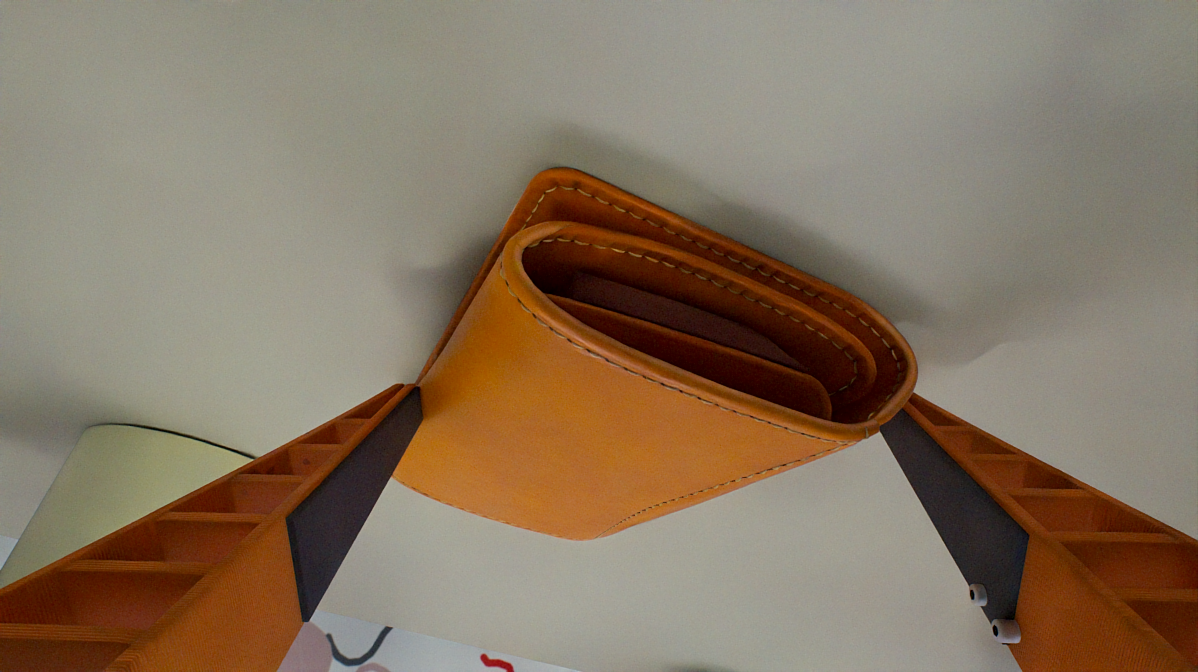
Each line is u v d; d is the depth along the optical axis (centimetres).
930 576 23.6
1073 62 7.9
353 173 11.9
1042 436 14.7
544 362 10.4
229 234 14.3
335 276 14.9
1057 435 14.6
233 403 22.8
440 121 10.5
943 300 11.7
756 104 9.2
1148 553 8.1
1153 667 6.3
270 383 20.7
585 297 10.4
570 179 10.7
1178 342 11.4
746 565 26.8
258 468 10.4
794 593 28.8
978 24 7.7
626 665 57.0
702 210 11.0
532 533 28.9
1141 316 11.1
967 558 9.7
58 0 10.0
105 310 18.6
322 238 13.8
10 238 16.3
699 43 8.6
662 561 28.6
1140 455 14.6
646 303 10.7
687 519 23.6
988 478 9.6
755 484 19.9
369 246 13.7
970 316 11.9
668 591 32.8
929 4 7.6
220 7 9.6
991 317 11.8
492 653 66.7
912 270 11.2
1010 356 12.6
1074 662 7.5
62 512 25.4
